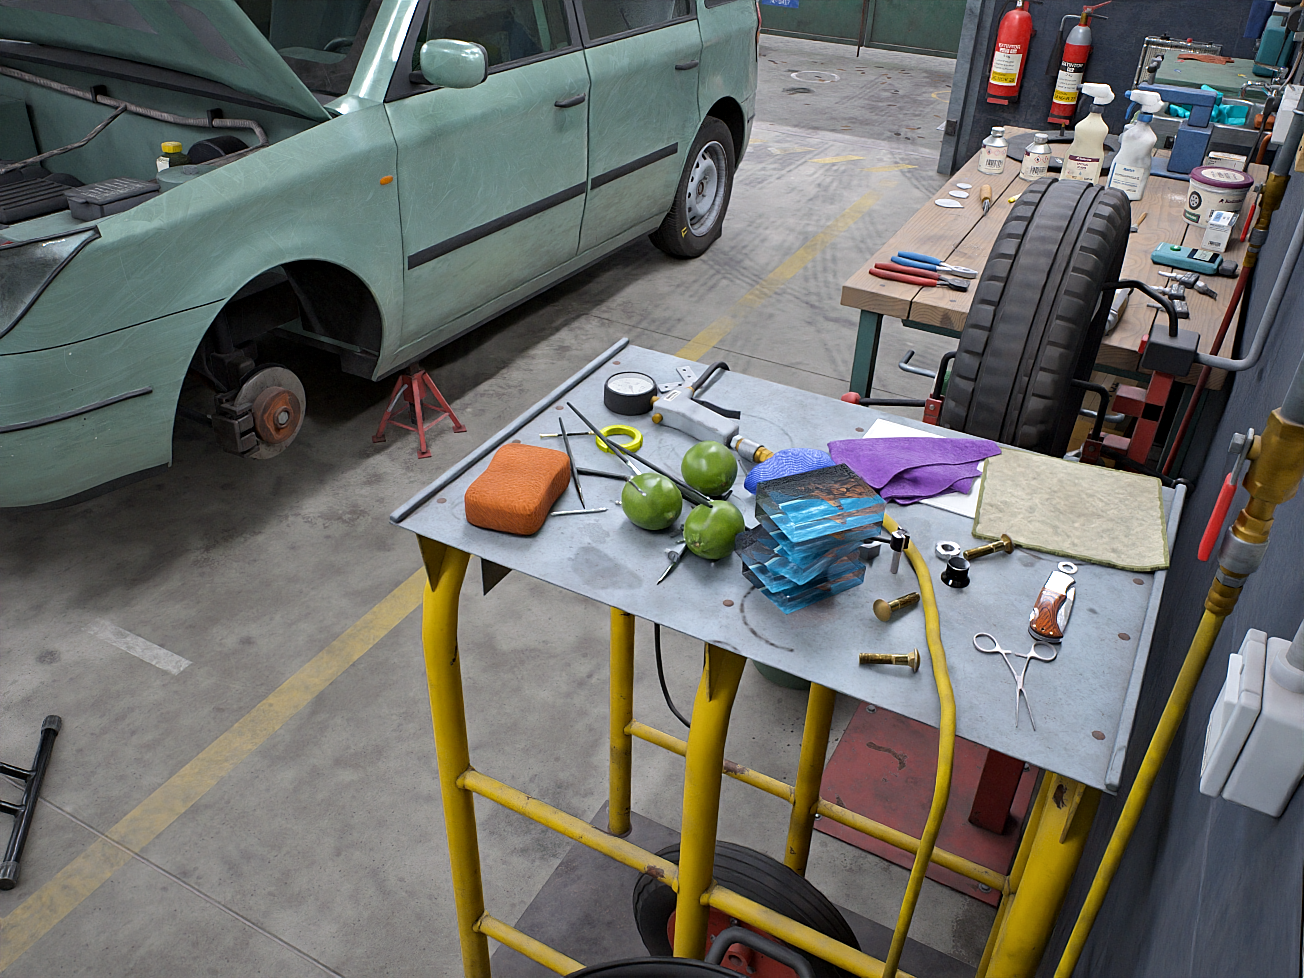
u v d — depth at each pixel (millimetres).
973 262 2299
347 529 2925
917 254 2289
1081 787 921
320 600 2675
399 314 2917
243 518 2955
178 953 1877
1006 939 1064
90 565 2767
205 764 2231
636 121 3736
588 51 3382
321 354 3782
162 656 2495
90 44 2755
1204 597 1308
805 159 5844
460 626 2608
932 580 1119
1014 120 5476
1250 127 3261
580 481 1257
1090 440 1597
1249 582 990
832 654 1021
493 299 3360
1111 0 5017
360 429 3365
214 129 2865
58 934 1901
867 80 7399
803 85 7234
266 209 2392
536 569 1117
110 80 2971
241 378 2624
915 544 1170
